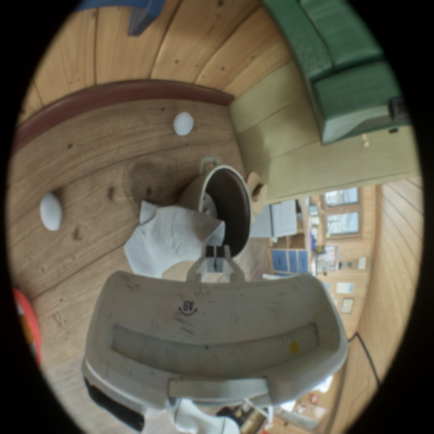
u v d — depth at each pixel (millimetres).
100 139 257
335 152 339
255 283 93
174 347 60
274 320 69
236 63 359
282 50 299
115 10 70
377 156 195
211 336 64
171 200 403
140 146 341
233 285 92
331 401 991
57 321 126
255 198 452
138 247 322
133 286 83
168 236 225
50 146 141
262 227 1458
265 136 555
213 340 63
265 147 573
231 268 115
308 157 434
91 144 239
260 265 2258
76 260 203
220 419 229
